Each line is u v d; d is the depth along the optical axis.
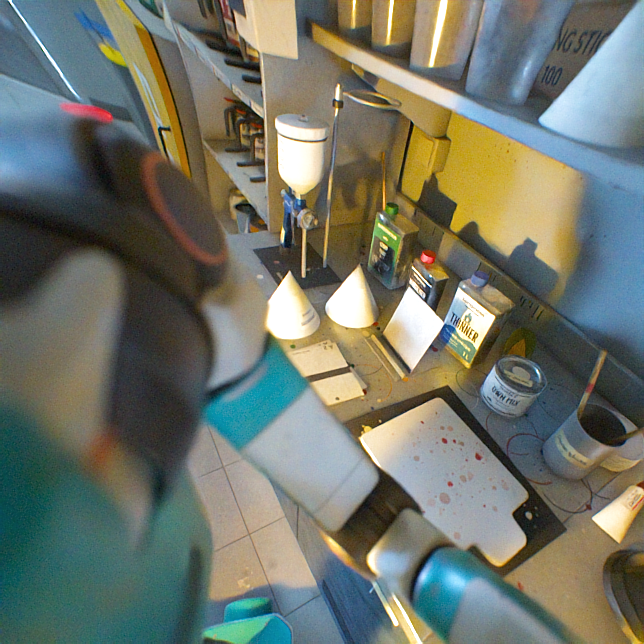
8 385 0.085
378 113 0.958
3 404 0.080
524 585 0.497
